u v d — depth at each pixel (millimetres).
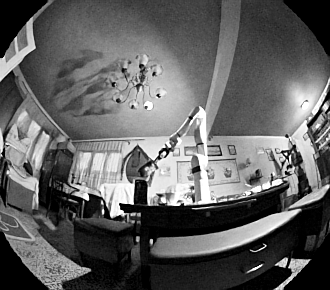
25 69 669
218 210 538
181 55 1334
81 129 2761
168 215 549
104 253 411
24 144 1032
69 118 2334
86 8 426
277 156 2542
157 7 685
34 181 825
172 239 423
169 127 2772
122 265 539
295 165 1652
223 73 1369
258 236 237
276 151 2627
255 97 1798
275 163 2437
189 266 226
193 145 2940
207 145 2898
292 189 1879
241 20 641
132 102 1503
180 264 225
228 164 2591
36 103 1487
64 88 1567
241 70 1388
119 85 1759
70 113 2191
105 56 1255
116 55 1277
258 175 2242
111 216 1187
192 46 1195
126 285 277
